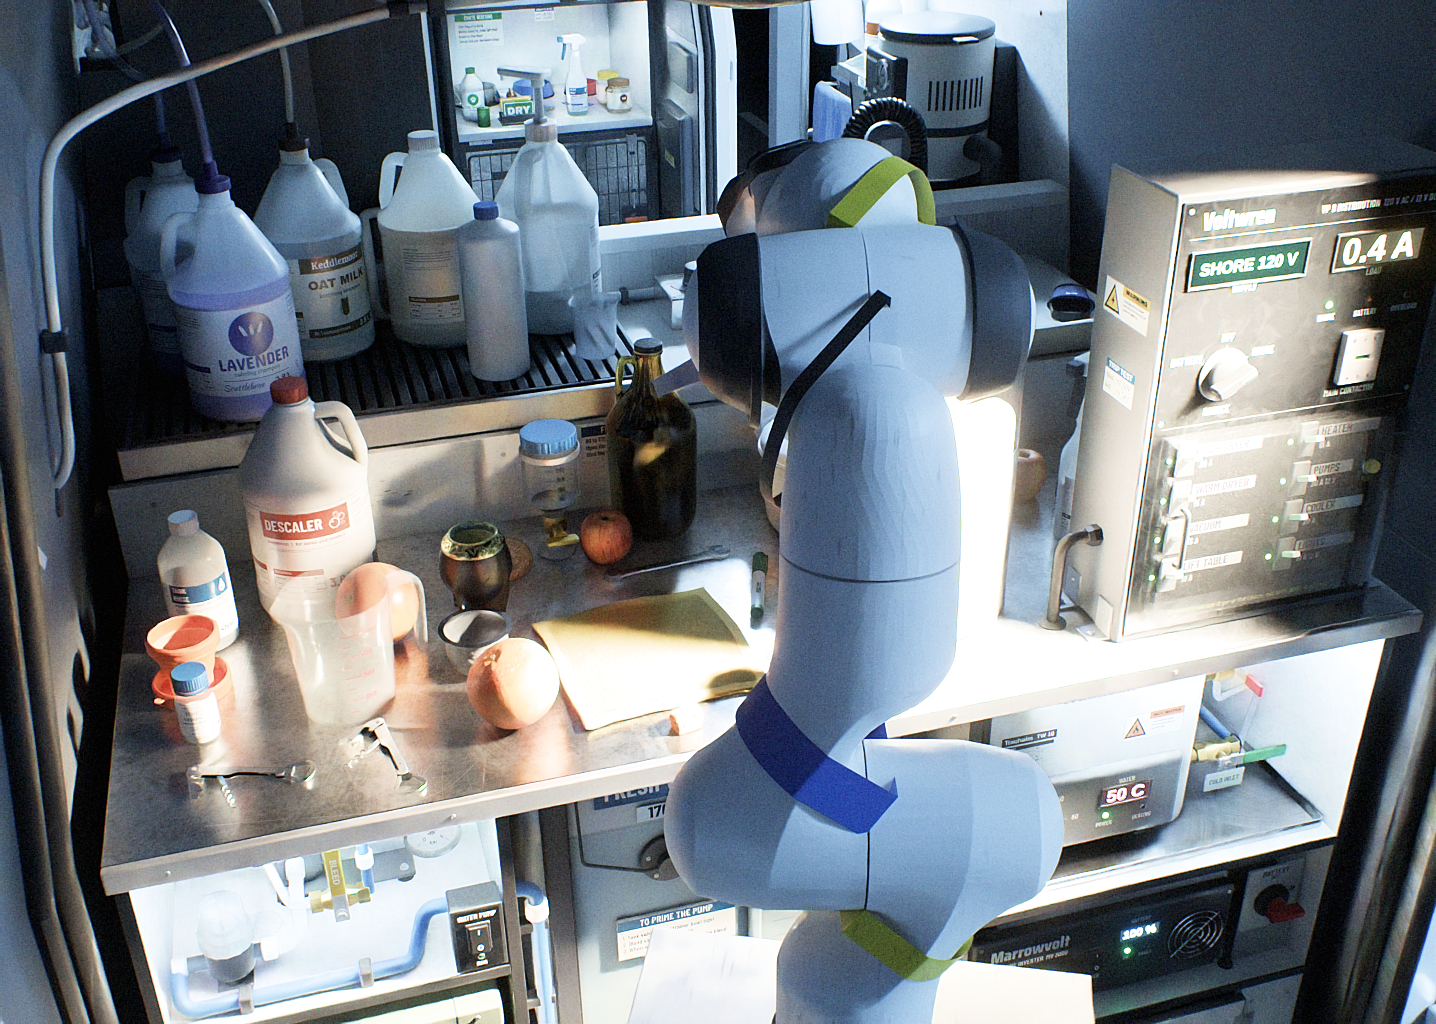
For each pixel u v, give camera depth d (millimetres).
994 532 1700
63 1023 1376
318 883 1772
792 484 859
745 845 908
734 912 1837
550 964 1803
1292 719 2045
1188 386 1587
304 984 1625
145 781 1545
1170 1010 2176
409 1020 1652
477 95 4931
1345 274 1578
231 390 1874
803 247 890
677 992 1271
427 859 1826
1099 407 1687
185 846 1455
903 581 845
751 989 1273
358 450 1770
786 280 878
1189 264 1515
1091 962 1997
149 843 1460
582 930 1790
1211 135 2032
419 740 1598
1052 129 2470
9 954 1338
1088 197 2411
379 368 2054
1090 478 1732
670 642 1749
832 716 875
